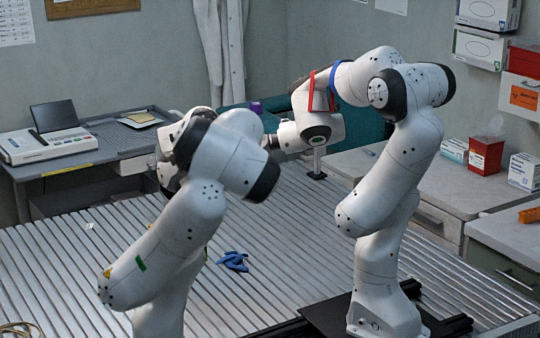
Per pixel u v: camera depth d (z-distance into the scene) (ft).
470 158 10.194
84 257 8.320
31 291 7.791
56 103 11.683
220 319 7.310
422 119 5.818
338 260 8.255
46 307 7.471
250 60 13.890
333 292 7.665
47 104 11.623
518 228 8.250
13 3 11.440
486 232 8.173
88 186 12.429
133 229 8.883
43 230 8.890
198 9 12.859
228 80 13.392
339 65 6.516
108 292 5.271
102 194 12.607
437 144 5.872
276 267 8.079
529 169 9.540
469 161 10.225
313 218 9.137
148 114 12.297
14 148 10.962
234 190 4.998
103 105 12.681
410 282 7.558
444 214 9.335
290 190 9.792
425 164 5.964
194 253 5.163
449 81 5.935
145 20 12.588
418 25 11.245
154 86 13.052
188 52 13.182
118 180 12.676
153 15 12.633
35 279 8.010
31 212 11.991
